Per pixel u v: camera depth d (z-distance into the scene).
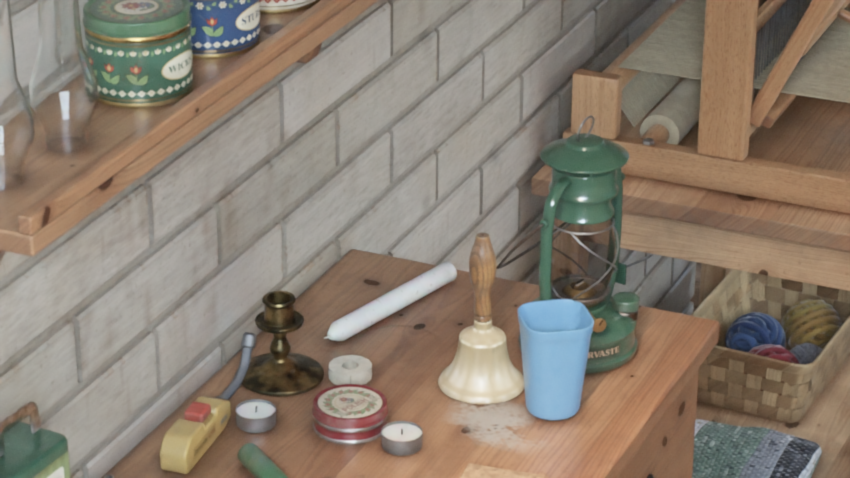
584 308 2.232
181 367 2.292
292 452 2.211
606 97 3.002
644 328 2.407
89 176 1.792
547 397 2.228
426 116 2.720
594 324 2.295
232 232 2.335
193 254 2.268
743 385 3.444
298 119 2.419
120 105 1.945
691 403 2.432
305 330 2.427
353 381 2.317
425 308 2.462
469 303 2.468
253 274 2.396
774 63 3.052
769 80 2.915
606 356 2.323
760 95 2.928
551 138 3.114
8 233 1.742
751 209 2.932
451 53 2.752
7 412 2.017
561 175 2.274
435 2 2.681
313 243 2.509
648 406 2.266
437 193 2.797
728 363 3.435
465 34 2.780
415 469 2.177
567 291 2.343
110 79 1.939
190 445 2.174
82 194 1.786
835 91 2.958
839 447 3.377
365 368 2.324
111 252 2.128
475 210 2.917
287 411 2.280
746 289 3.684
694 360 2.356
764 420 3.452
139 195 2.154
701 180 2.985
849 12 2.991
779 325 3.557
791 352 3.530
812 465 3.296
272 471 2.142
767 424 3.441
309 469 2.183
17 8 1.926
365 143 2.597
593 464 2.174
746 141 2.943
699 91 3.133
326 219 2.527
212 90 1.941
